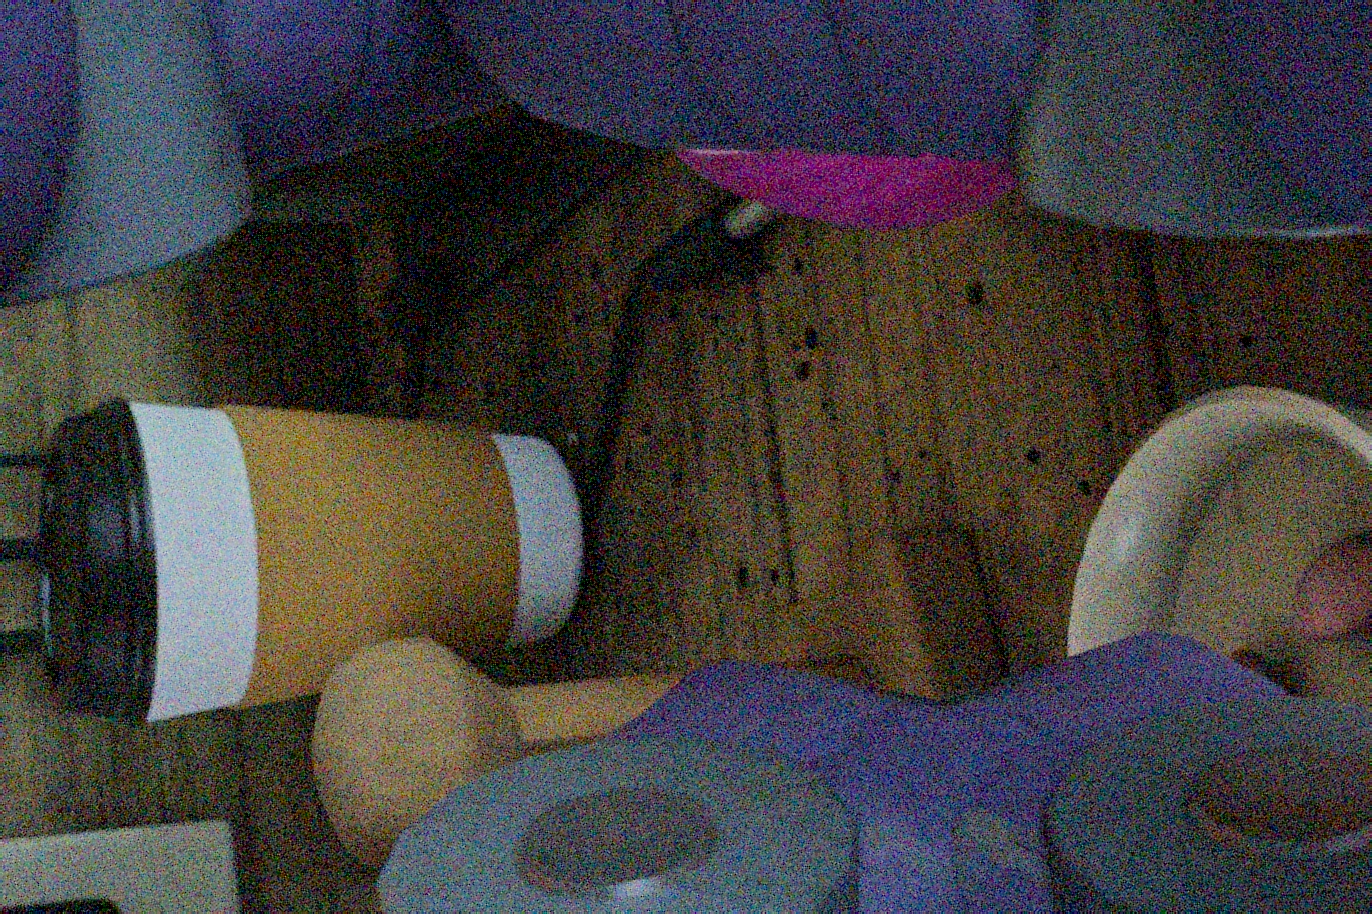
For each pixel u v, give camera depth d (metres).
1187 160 0.063
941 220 0.257
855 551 0.344
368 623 0.414
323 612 0.407
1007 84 0.068
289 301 0.597
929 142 0.074
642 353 0.419
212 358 0.584
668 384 0.408
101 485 0.392
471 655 0.437
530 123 0.461
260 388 0.588
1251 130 0.062
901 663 0.301
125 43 0.073
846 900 0.079
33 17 0.066
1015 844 0.082
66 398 0.565
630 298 0.409
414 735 0.270
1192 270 0.263
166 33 0.075
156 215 0.075
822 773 0.087
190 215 0.076
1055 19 0.066
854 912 0.080
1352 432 0.212
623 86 0.078
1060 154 0.067
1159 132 0.063
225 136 0.079
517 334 0.483
